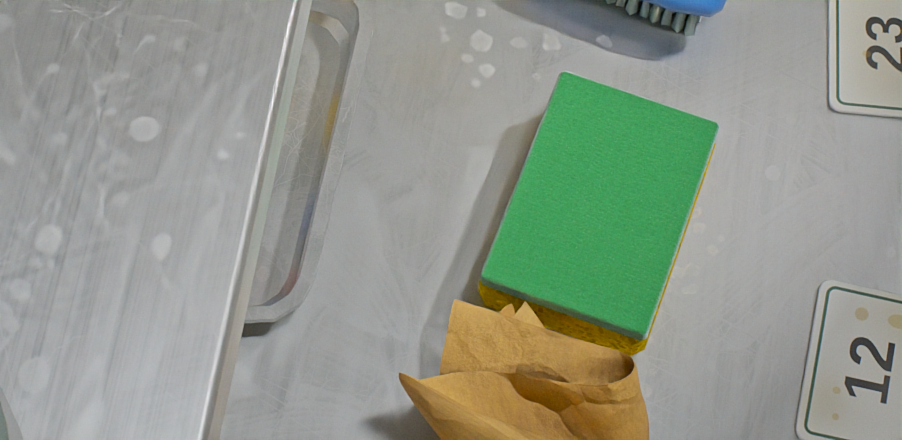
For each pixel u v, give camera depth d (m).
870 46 0.842
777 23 0.851
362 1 0.836
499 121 0.830
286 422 0.766
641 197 0.778
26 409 0.387
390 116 0.833
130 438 0.383
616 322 0.752
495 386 0.732
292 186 0.816
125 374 0.390
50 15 0.432
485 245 0.802
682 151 0.788
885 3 0.852
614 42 0.848
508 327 0.728
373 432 0.763
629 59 0.844
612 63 0.843
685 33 0.848
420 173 0.819
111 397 0.388
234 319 0.399
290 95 0.439
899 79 0.833
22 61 0.427
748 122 0.827
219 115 0.419
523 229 0.773
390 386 0.772
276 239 0.805
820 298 0.784
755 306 0.785
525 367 0.729
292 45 0.430
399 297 0.791
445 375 0.739
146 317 0.396
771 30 0.849
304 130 0.829
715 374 0.771
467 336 0.737
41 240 0.405
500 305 0.777
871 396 0.762
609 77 0.840
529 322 0.756
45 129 0.418
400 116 0.833
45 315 0.397
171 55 0.427
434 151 0.824
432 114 0.833
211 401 0.388
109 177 0.412
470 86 0.839
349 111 0.810
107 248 0.404
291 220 0.809
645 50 0.846
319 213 0.787
